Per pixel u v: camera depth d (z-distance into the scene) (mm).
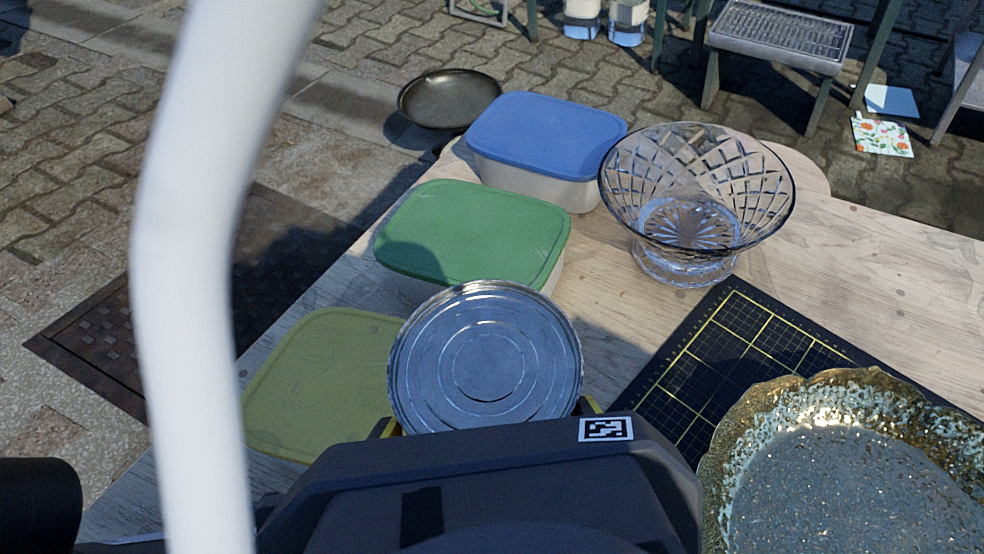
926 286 671
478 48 2434
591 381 568
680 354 591
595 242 692
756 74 2405
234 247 1652
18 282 1536
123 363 1394
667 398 558
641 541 123
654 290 648
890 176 2000
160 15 2492
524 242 595
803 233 719
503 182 723
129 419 1302
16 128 1953
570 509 136
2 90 2086
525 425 176
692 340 603
